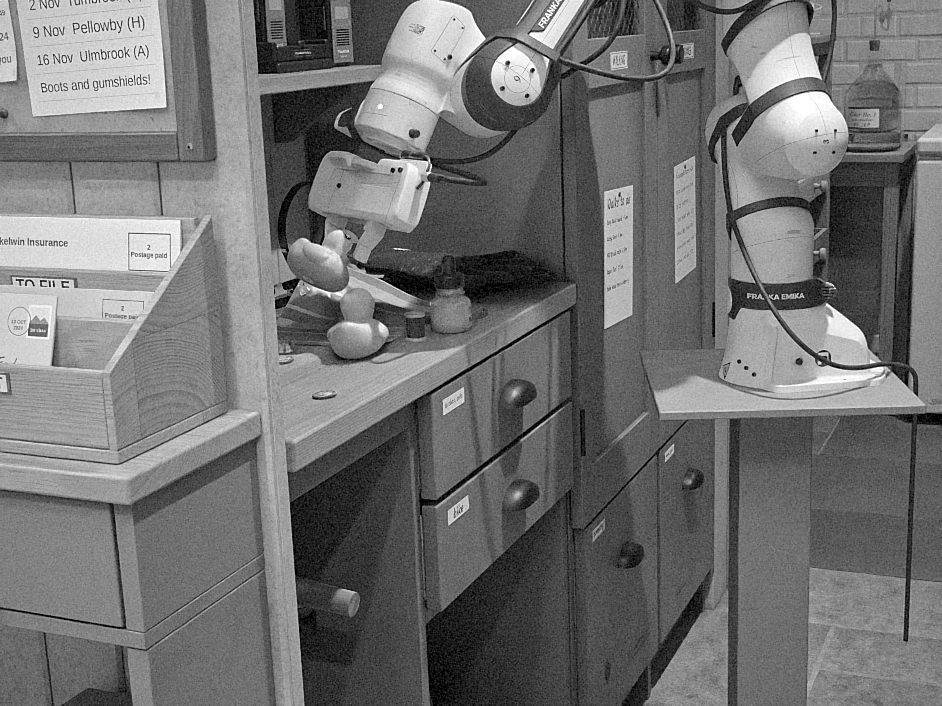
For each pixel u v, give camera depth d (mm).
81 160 1222
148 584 1107
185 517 1149
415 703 1636
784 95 1765
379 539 1602
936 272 4047
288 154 2054
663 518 2508
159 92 1177
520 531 1839
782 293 1858
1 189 1292
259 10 1804
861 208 4626
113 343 1123
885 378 1899
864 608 2915
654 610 2488
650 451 2394
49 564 1127
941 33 4402
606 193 2108
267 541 1265
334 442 1348
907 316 4569
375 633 1635
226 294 1220
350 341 1547
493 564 2119
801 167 1763
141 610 1102
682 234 2534
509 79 1538
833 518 3435
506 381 1761
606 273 2132
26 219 1243
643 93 2245
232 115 1175
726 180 1871
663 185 2370
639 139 2253
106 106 1206
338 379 1490
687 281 2589
